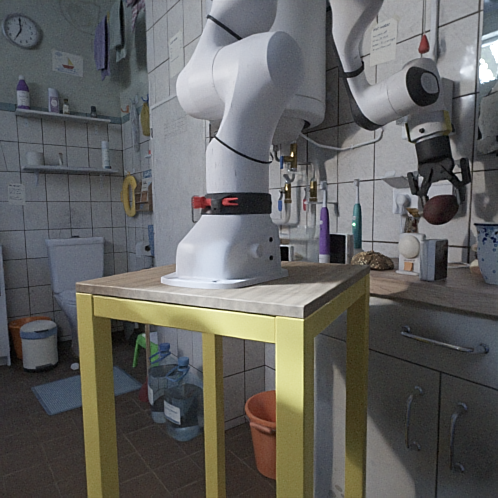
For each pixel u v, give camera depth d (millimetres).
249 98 612
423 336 851
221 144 647
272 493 1386
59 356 2754
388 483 951
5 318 2550
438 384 832
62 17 2898
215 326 522
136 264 3160
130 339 2938
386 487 957
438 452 844
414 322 866
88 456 666
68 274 2889
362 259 1013
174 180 1891
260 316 489
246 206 644
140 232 3041
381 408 952
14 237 2828
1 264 2514
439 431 838
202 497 1370
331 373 1074
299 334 465
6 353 2569
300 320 463
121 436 1755
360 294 737
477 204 1076
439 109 918
